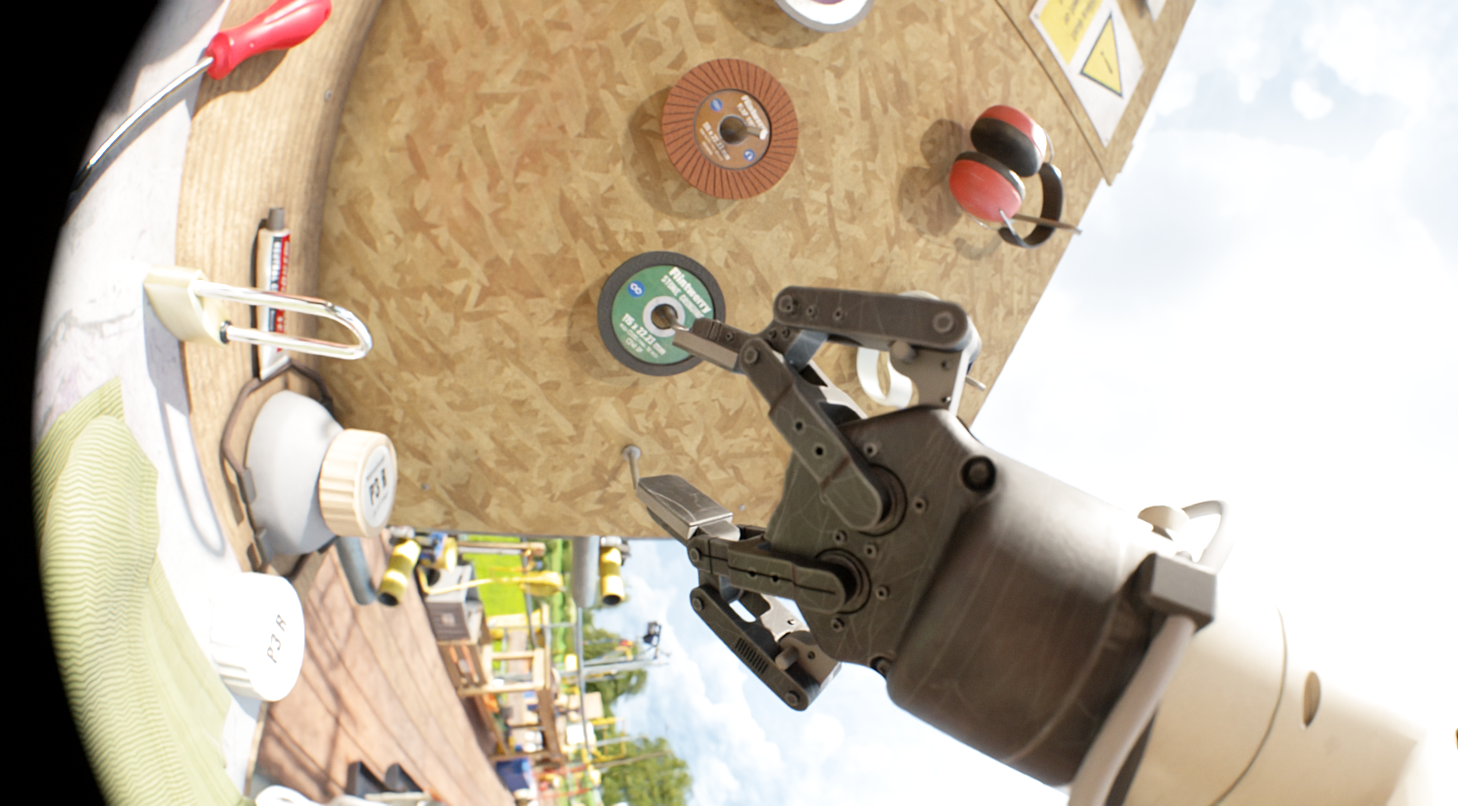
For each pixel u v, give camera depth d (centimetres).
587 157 22.4
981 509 7.6
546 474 33.5
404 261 17.1
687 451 42.5
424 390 22.4
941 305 8.9
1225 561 6.3
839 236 39.1
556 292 26.5
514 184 20.1
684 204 29.1
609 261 28.0
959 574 6.9
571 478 35.4
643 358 30.6
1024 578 6.6
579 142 21.4
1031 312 64.7
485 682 199.7
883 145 35.6
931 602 7.0
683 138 22.9
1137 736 5.0
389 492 19.1
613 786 3836.3
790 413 9.9
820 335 11.7
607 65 19.2
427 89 12.0
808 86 28.4
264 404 8.7
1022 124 32.2
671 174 27.0
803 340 11.3
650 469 40.8
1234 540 6.8
